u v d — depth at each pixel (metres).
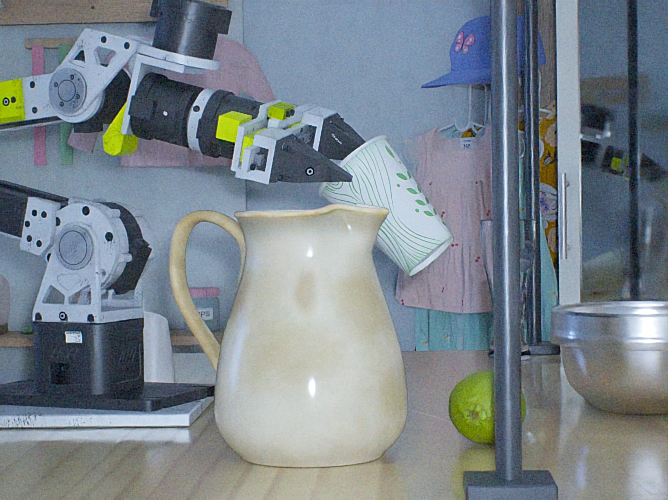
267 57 3.283
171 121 1.459
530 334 2.034
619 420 1.428
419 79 3.269
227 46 3.173
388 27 3.269
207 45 1.461
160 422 1.428
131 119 1.470
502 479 1.076
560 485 1.117
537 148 2.026
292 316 1.196
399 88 3.272
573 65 2.420
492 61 1.070
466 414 1.276
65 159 3.248
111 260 1.486
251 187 3.294
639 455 1.238
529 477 1.083
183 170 3.261
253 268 1.227
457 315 3.016
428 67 3.268
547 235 3.066
